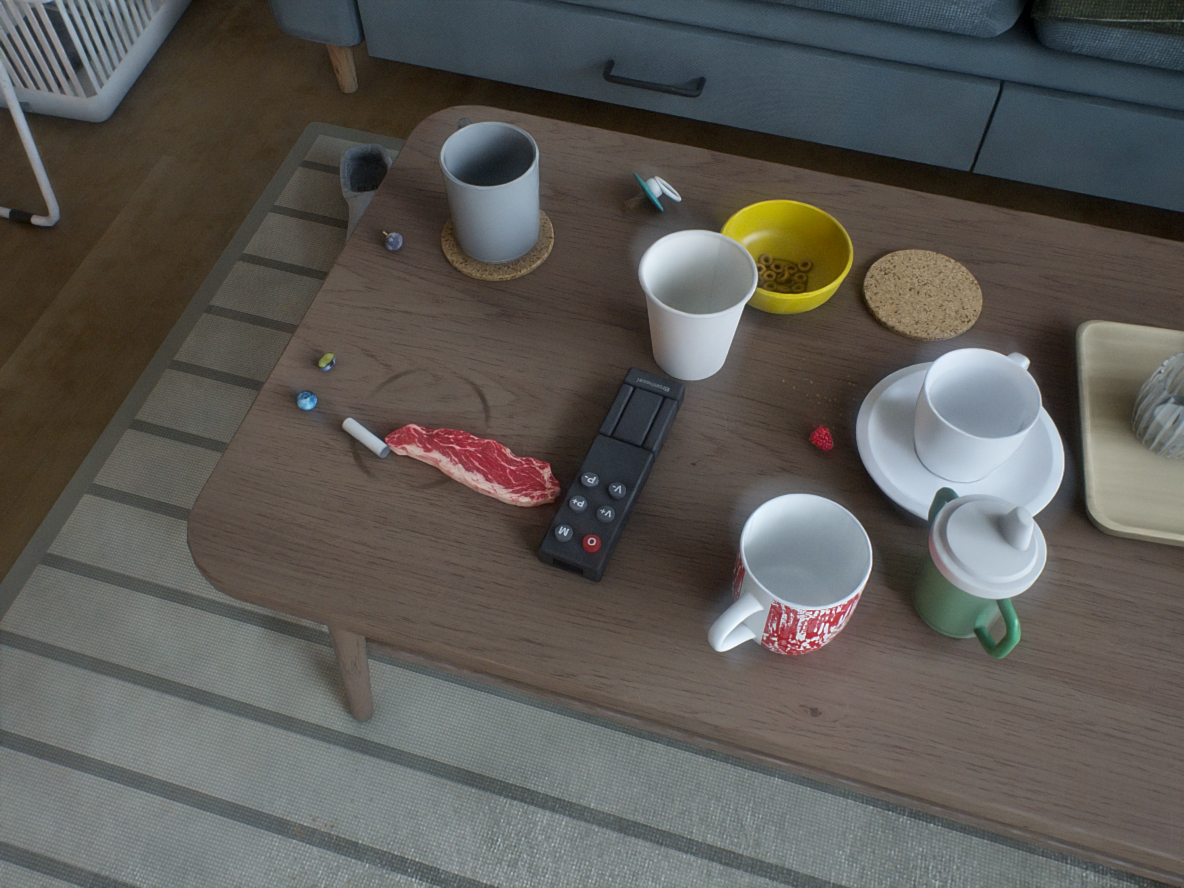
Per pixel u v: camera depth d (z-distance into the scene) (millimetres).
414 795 1142
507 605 790
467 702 1198
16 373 1459
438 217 1007
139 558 1298
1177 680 756
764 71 1453
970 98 1397
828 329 930
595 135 1067
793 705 747
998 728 738
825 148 1693
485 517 830
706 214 1007
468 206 907
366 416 883
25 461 1381
